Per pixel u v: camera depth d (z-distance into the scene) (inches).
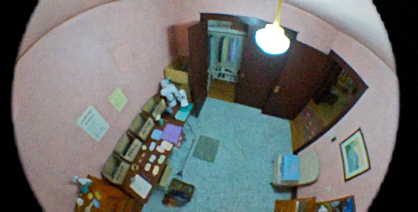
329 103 115.54
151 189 43.87
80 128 29.09
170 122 72.33
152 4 49.46
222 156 84.94
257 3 50.94
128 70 52.59
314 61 55.34
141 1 41.30
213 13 64.45
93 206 19.87
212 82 146.31
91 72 31.49
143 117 70.03
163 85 74.57
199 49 70.97
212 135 97.64
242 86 104.33
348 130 27.39
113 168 46.81
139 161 52.91
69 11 9.13
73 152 24.21
